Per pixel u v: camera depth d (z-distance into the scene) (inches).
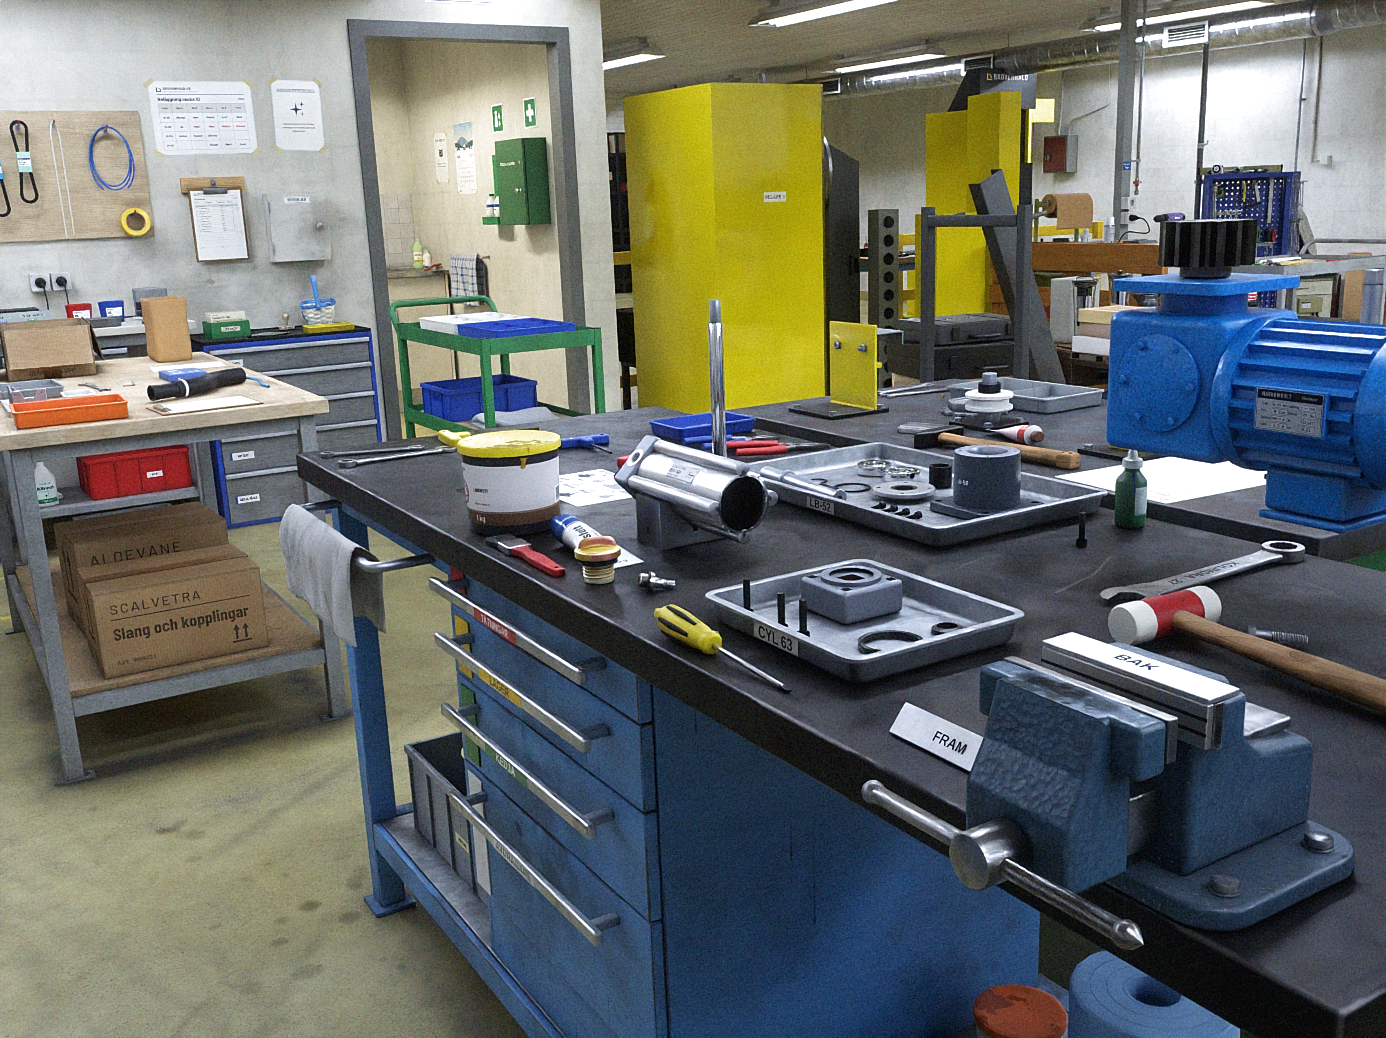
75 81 212.17
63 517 223.58
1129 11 302.37
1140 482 62.77
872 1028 66.70
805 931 62.88
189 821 114.68
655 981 58.63
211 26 221.32
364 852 107.97
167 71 219.05
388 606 174.29
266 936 96.01
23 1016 87.46
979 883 28.58
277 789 120.36
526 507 65.97
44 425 117.46
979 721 41.28
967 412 95.73
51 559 205.04
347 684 146.27
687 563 60.29
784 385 274.96
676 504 62.04
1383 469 46.56
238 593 131.20
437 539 68.67
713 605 53.97
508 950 77.04
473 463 65.70
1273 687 43.12
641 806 56.60
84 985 90.74
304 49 229.95
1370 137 404.82
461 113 315.04
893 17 400.76
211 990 89.59
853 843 63.47
